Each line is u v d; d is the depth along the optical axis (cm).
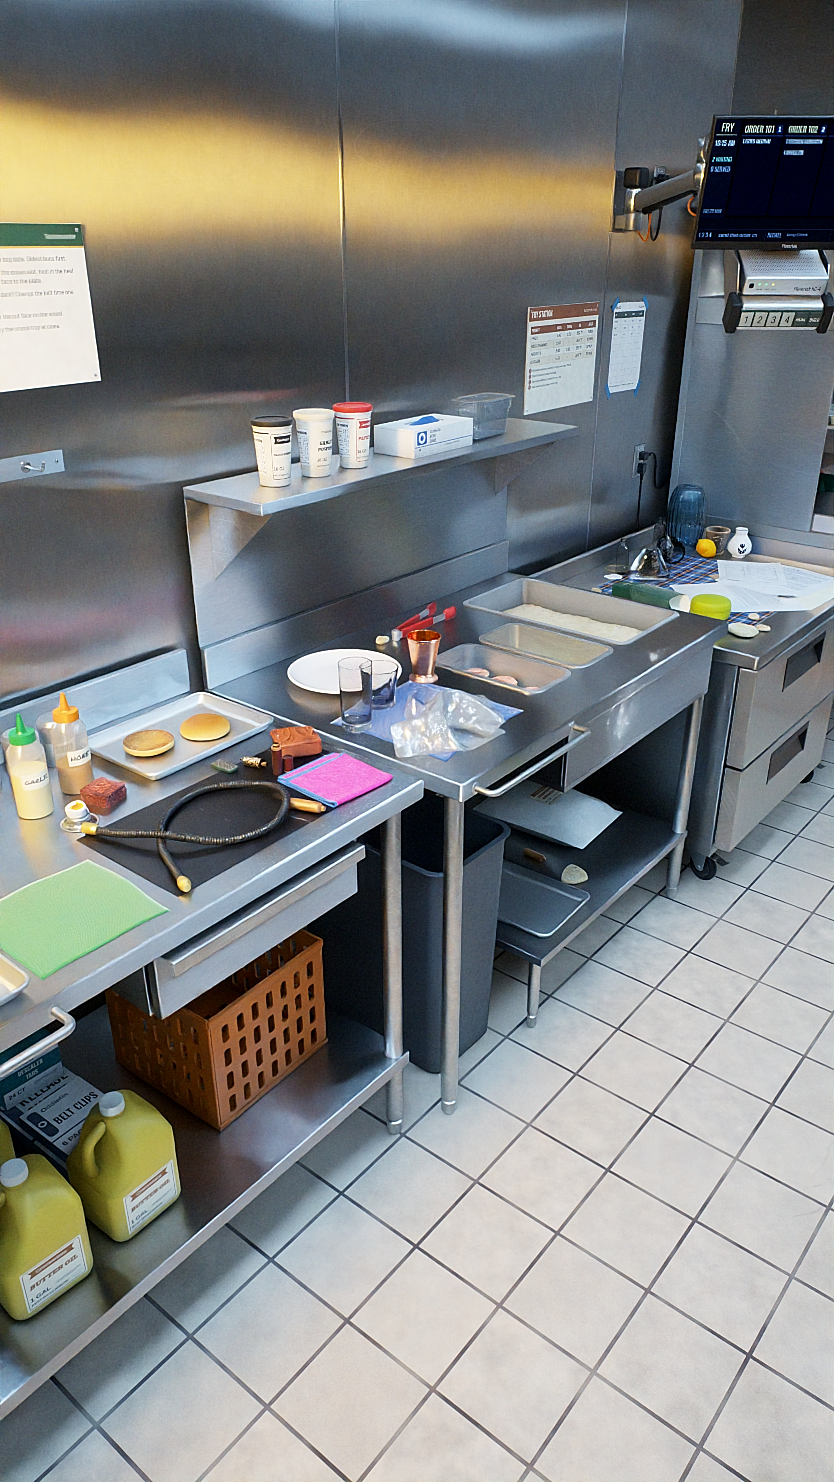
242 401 228.0
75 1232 171.6
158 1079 214.2
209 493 213.7
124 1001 210.9
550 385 319.3
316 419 220.5
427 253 260.7
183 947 158.7
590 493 357.5
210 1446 175.2
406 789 193.4
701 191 237.9
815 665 328.3
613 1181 224.4
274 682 241.9
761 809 326.5
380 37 229.5
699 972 288.2
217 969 168.3
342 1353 189.8
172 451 217.2
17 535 195.1
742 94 354.5
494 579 314.6
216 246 211.5
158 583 224.0
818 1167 227.9
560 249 304.2
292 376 237.2
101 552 210.6
